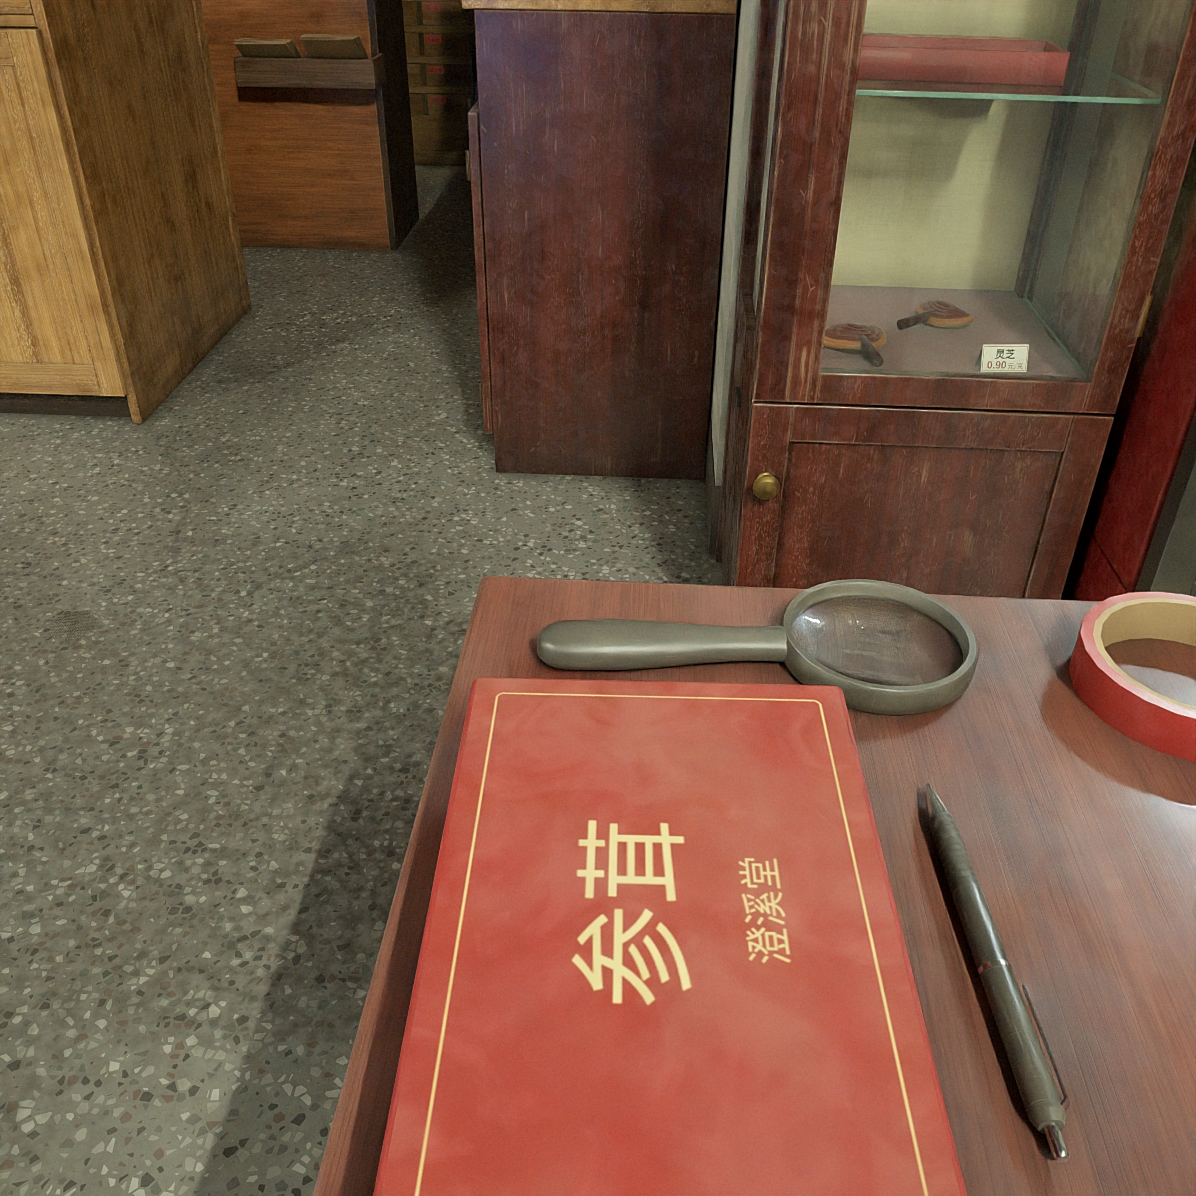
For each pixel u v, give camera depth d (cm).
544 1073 25.9
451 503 212.6
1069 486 140.0
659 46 177.5
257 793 146.7
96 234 217.5
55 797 145.5
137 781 148.2
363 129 327.1
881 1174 24.0
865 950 29.0
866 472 141.5
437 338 284.8
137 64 230.6
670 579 191.2
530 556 196.9
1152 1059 31.8
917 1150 24.4
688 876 31.0
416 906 36.2
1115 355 130.0
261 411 246.6
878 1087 25.7
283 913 130.1
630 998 27.7
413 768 151.0
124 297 230.0
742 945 29.1
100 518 206.5
